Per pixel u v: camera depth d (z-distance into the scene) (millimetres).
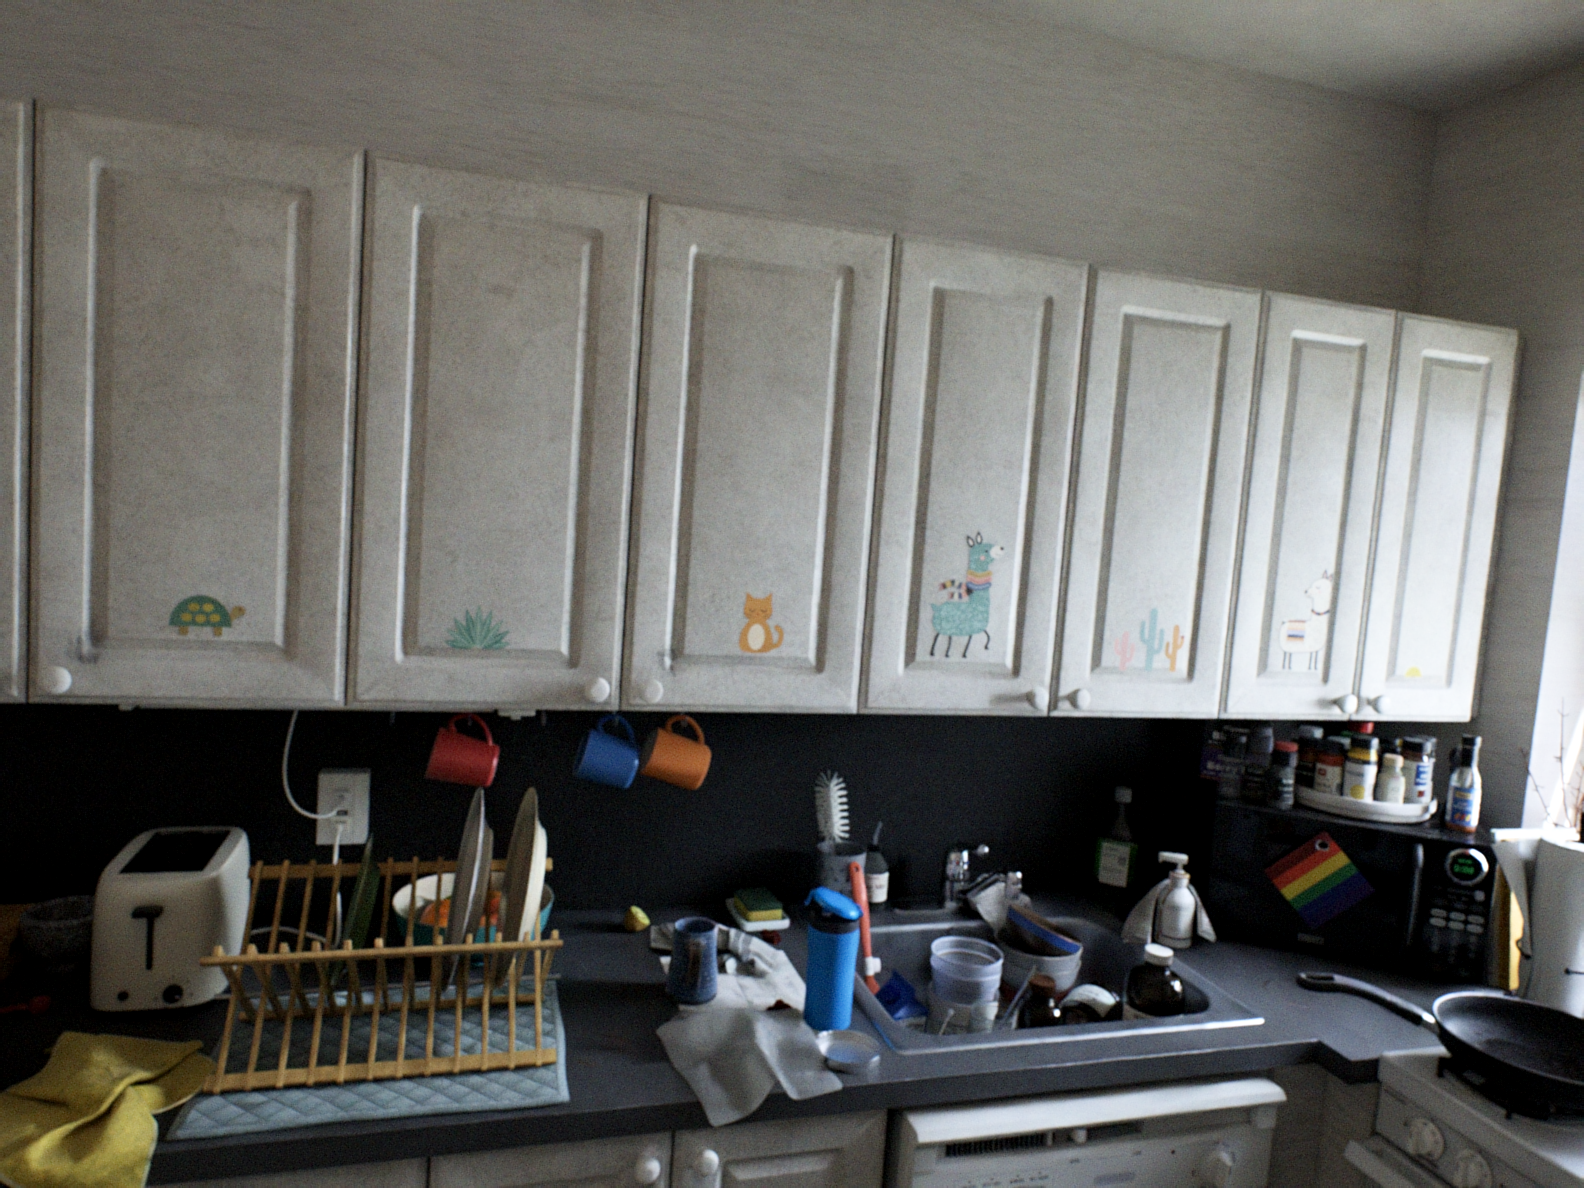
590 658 1550
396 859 1805
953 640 1717
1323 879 1901
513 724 1839
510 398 1481
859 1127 1422
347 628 1457
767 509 1605
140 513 1364
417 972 1622
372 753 1777
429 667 1486
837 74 1896
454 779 1610
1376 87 2178
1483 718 2123
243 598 1409
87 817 1663
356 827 1746
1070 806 2182
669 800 1934
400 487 1451
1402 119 2258
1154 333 1767
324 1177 1226
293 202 1381
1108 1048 1540
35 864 1649
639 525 1552
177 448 1369
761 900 1915
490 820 1844
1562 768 2009
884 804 2060
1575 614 2018
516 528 1501
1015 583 1742
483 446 1477
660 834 1935
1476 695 2127
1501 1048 1525
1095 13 1952
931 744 2076
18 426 1317
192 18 1603
